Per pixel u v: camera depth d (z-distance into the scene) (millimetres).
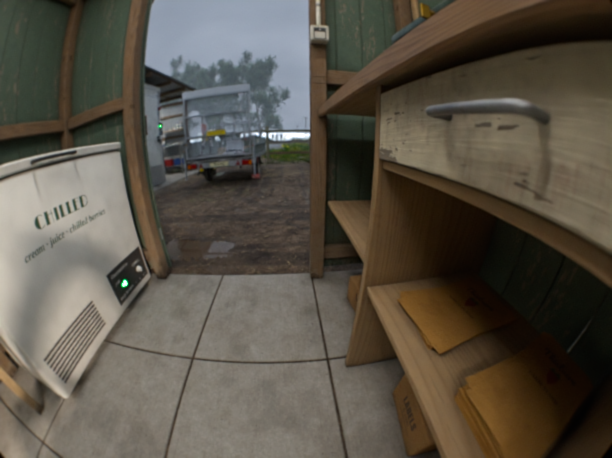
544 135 85
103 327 630
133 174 907
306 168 5595
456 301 422
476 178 168
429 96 220
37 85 443
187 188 3691
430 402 231
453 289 464
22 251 296
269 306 1003
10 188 246
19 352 200
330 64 863
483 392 182
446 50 140
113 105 772
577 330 186
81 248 580
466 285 471
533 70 75
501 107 95
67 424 233
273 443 418
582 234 63
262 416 502
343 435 442
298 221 2063
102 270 695
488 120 139
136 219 1069
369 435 428
